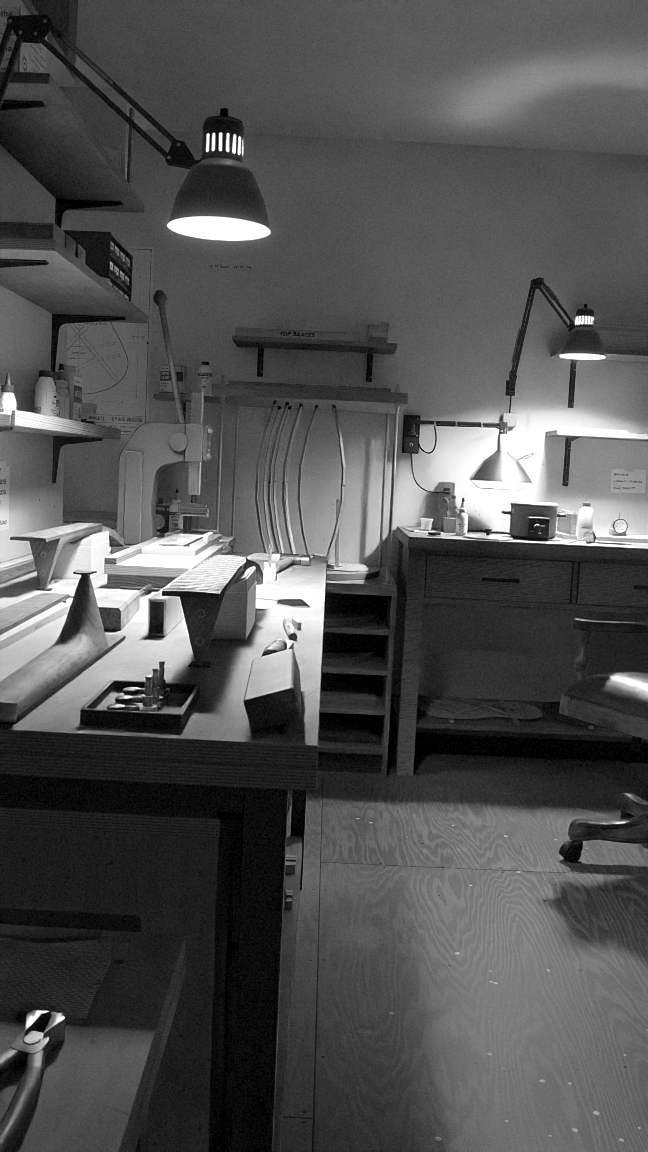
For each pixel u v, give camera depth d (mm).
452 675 4551
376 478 4458
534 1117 1837
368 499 4468
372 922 2629
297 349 4394
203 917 999
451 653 4540
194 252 4358
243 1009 936
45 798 919
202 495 4471
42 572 1789
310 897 2766
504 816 3504
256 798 914
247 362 4407
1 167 2124
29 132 2015
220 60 3507
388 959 2431
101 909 999
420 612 3855
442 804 3603
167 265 4364
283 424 4221
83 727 904
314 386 3719
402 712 3897
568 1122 1825
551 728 3981
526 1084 1940
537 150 4301
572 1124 1820
